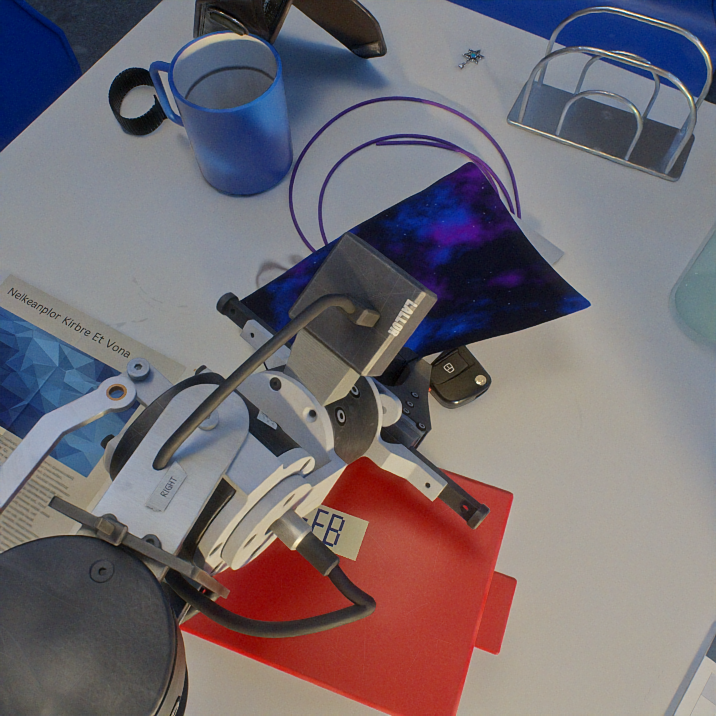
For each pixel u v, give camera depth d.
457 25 0.630
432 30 0.628
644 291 0.504
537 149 0.564
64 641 0.176
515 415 0.465
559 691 0.392
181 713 0.234
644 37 1.013
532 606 0.412
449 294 0.468
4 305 0.510
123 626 0.180
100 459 0.457
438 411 0.467
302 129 0.580
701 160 0.555
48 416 0.226
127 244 0.533
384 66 0.609
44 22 0.734
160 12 0.647
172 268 0.522
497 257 0.476
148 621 0.182
